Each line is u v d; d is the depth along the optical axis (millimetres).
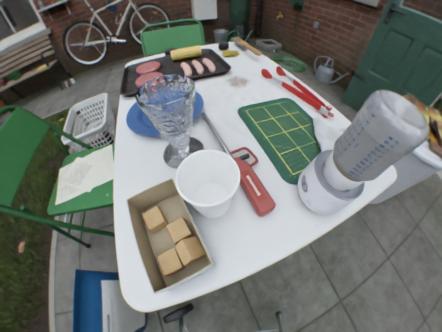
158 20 2385
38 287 642
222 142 325
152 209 235
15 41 1520
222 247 227
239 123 380
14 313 501
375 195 268
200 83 495
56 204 521
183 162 214
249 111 402
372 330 554
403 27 871
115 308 467
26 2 2735
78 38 2030
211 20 2704
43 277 683
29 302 578
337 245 842
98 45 2264
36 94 2158
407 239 809
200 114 401
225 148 316
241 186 279
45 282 668
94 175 608
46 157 1219
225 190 271
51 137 1417
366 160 145
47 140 1327
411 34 854
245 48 673
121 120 398
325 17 1698
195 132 364
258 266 211
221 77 517
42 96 2069
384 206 962
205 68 556
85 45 1896
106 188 579
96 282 468
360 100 1517
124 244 224
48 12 1536
